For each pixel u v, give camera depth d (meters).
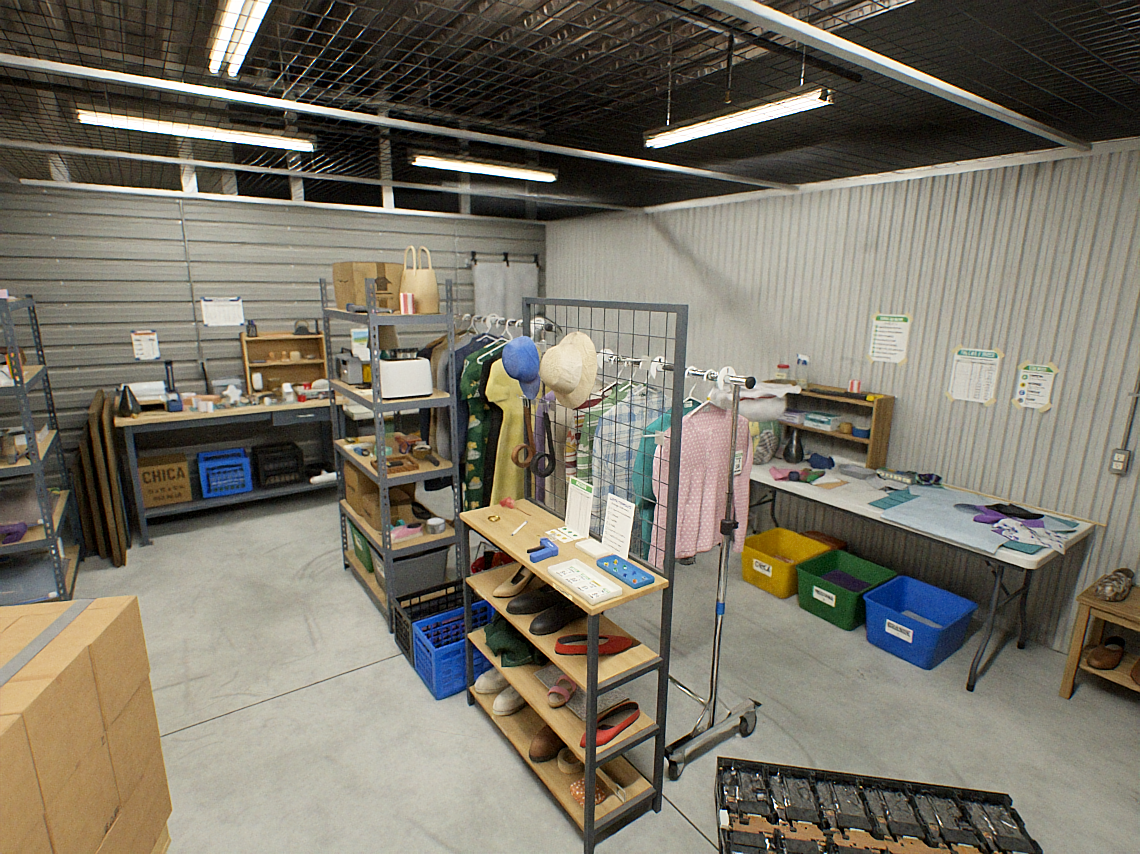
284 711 2.594
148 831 1.816
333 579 3.749
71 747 1.465
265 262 4.931
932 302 3.361
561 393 2.056
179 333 4.685
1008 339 3.086
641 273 5.275
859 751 2.406
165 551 4.110
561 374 1.977
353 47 4.228
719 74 4.455
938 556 3.494
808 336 4.018
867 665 2.955
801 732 2.505
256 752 2.367
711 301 4.665
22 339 4.169
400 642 3.032
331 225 5.163
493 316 3.405
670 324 5.052
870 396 3.519
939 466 3.427
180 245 4.590
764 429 3.631
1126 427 2.725
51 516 3.111
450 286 2.985
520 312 6.292
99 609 1.716
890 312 3.548
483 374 3.086
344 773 2.271
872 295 3.632
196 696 2.682
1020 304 3.020
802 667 2.934
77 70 1.853
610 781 2.082
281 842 1.989
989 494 3.236
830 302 3.859
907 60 3.399
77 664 1.503
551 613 2.134
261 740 2.429
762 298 4.278
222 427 4.986
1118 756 2.395
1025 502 3.115
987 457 3.233
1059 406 2.941
